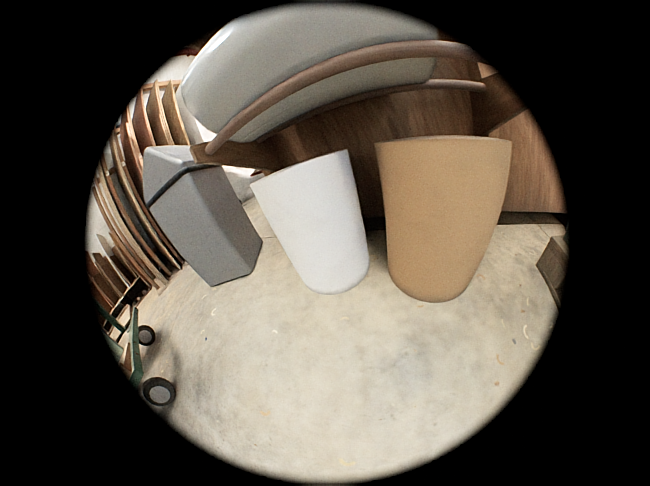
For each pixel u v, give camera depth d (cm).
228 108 19.3
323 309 46.0
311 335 39.3
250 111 19.8
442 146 14.7
